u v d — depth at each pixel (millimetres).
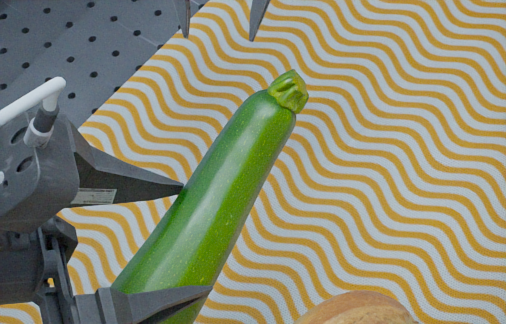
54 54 988
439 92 931
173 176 913
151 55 978
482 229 865
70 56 985
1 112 529
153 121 942
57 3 1016
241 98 946
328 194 892
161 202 902
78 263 880
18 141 590
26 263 639
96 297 637
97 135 939
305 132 923
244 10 993
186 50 976
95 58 981
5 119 529
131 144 932
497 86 929
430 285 845
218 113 940
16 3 1021
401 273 852
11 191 582
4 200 584
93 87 966
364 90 939
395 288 846
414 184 890
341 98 937
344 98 937
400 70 946
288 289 854
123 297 650
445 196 882
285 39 973
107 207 904
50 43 996
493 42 952
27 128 585
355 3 986
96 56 982
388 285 848
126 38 990
